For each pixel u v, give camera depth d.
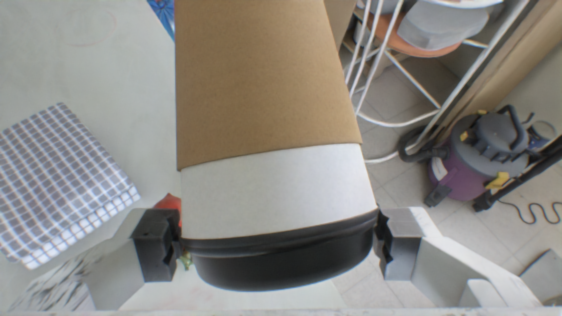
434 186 1.629
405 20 1.105
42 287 0.077
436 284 0.094
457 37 1.111
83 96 0.531
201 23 0.092
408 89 2.063
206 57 0.090
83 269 0.082
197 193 0.091
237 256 0.085
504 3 1.721
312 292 0.408
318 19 0.099
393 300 1.434
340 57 2.161
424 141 1.872
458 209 1.675
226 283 0.088
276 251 0.082
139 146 0.492
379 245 0.110
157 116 0.522
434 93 2.062
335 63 0.100
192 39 0.094
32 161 0.395
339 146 0.092
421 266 0.098
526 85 1.819
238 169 0.085
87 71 0.557
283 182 0.083
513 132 1.311
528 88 1.818
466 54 2.033
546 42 1.460
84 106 0.521
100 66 0.564
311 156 0.086
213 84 0.089
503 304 0.073
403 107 1.986
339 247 0.087
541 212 1.700
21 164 0.393
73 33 0.599
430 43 1.094
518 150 1.293
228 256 0.085
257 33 0.088
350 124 0.097
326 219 0.084
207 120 0.088
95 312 0.063
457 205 1.686
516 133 1.310
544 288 1.462
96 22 0.617
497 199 1.545
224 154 0.085
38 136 0.417
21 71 0.547
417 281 0.101
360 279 1.468
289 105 0.086
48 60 0.563
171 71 0.570
